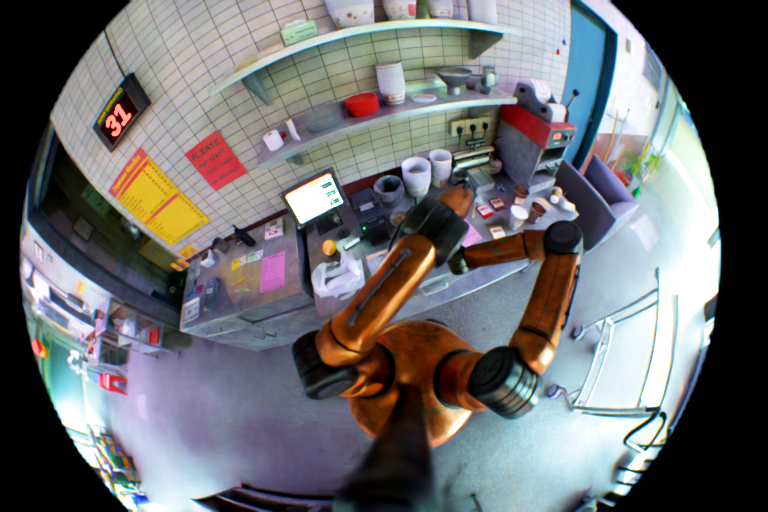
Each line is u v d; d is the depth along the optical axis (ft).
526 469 2.215
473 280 4.529
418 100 2.052
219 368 5.170
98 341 4.281
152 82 0.958
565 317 0.848
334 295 2.830
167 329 6.127
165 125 1.537
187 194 2.533
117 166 1.418
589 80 1.999
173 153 1.911
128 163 1.526
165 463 2.813
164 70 0.949
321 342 1.053
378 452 0.284
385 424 0.517
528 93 1.933
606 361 2.780
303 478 3.184
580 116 3.102
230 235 3.597
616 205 2.741
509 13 1.118
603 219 2.868
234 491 2.431
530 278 4.709
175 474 2.596
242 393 4.662
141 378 5.267
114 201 1.754
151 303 4.988
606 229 2.835
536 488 1.696
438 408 1.264
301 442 3.783
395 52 1.823
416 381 1.420
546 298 0.955
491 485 2.286
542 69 1.915
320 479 3.156
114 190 1.623
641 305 2.814
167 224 2.742
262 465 3.405
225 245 3.393
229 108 1.844
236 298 2.863
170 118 1.510
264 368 4.992
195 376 5.109
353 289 2.821
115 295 3.375
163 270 6.876
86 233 2.630
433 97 2.079
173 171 2.115
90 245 2.843
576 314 3.809
